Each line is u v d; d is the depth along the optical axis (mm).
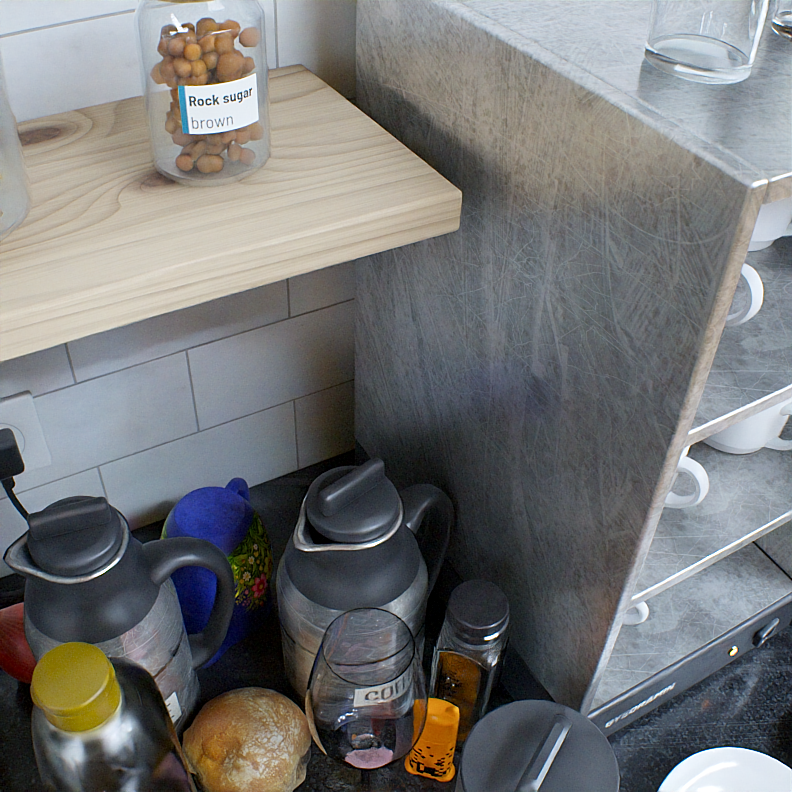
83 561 574
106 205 513
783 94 444
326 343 876
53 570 574
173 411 830
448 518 723
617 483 524
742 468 670
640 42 489
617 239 457
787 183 379
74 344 733
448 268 623
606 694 689
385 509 614
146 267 466
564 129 466
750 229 386
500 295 574
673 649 721
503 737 576
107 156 559
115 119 600
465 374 650
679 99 430
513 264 550
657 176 416
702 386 446
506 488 648
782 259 613
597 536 560
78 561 573
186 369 809
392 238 529
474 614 619
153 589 629
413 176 546
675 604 755
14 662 716
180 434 852
